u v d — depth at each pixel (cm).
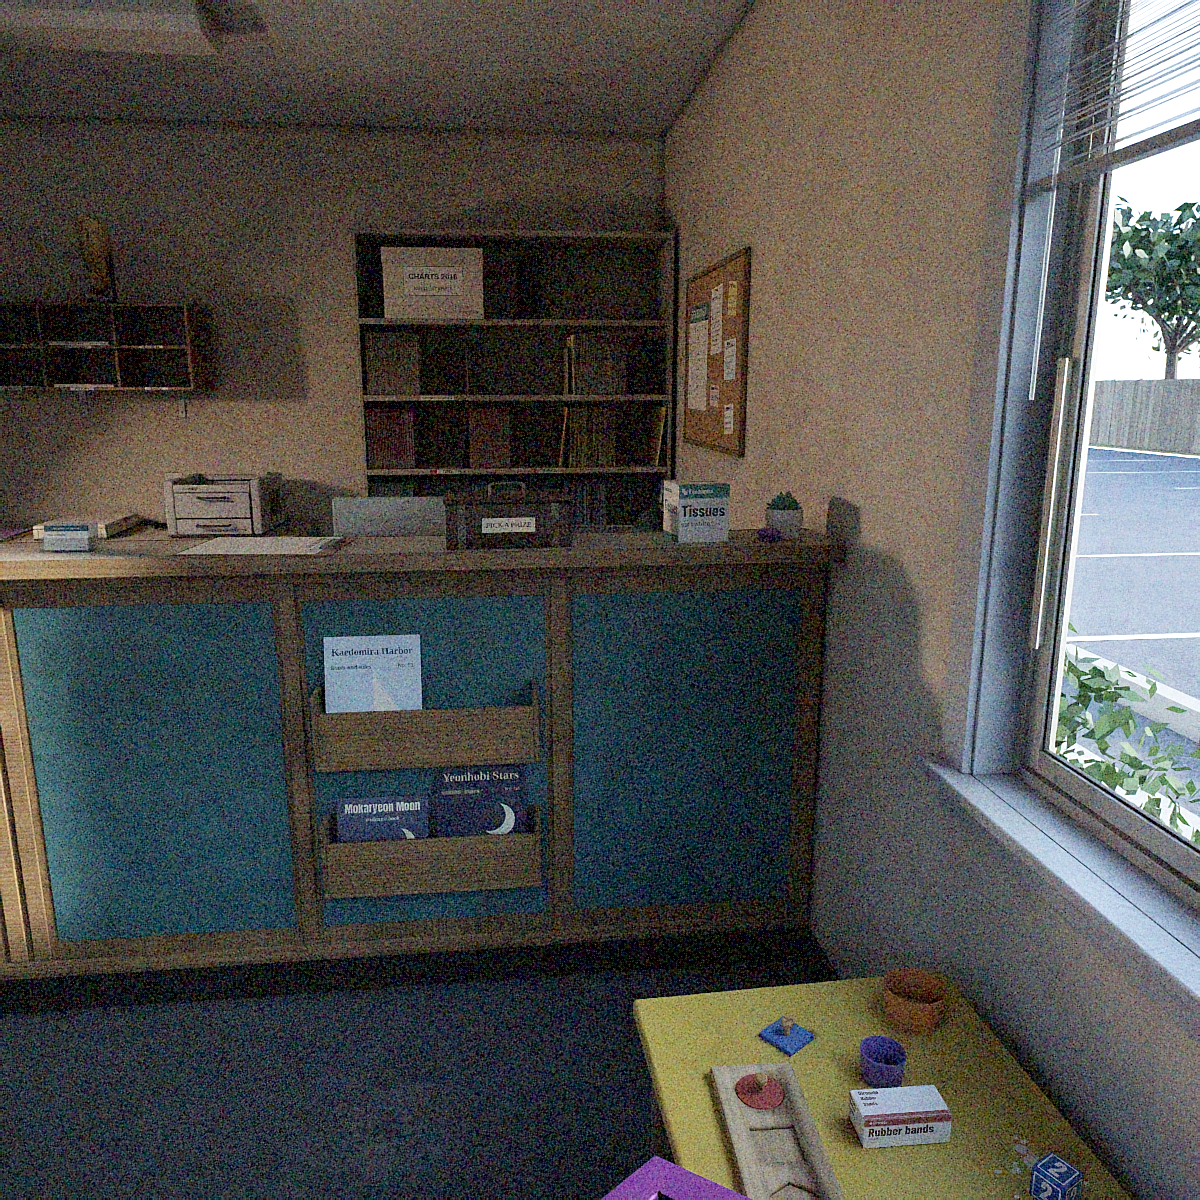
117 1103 186.1
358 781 207.6
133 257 374.9
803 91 218.1
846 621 199.4
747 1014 136.5
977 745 146.4
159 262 376.3
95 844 204.0
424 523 218.9
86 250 352.4
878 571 182.1
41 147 363.0
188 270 378.1
